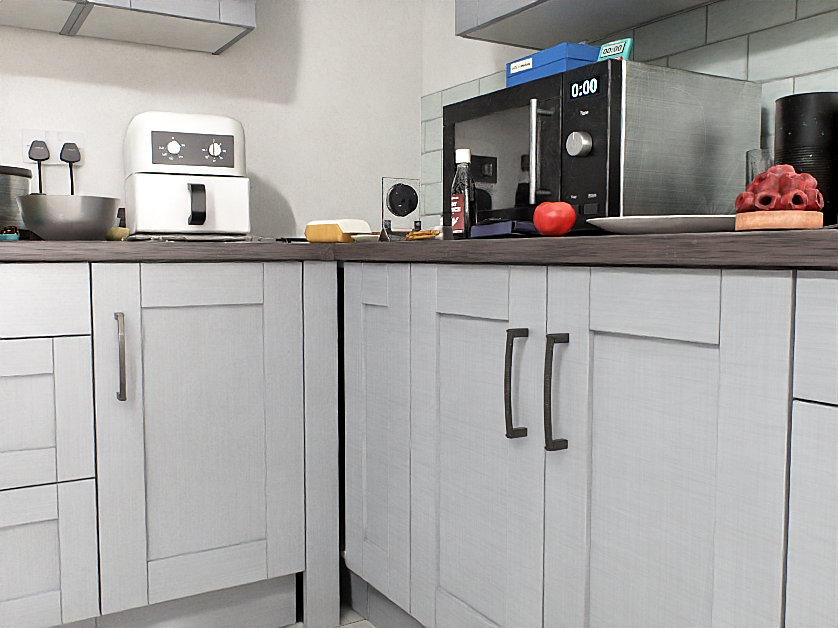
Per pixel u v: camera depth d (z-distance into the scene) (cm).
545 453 124.2
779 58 151.0
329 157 246.6
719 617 96.8
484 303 136.1
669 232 109.1
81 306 156.3
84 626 166.2
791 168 95.9
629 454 110.0
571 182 135.5
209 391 171.6
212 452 172.7
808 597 86.7
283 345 178.6
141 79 216.6
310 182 243.8
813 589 86.2
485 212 156.9
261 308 176.5
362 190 253.1
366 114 252.2
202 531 172.7
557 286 119.9
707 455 98.8
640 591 109.2
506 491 134.4
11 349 150.4
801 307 86.2
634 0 162.1
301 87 240.5
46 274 152.7
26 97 202.5
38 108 204.1
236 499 176.2
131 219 191.8
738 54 158.6
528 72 162.3
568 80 135.2
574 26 180.6
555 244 116.9
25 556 154.8
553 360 121.3
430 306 151.0
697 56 167.1
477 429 141.0
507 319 130.8
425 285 152.3
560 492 121.0
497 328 134.9
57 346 154.5
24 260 148.9
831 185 111.5
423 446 155.1
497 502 136.7
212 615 180.3
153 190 184.7
